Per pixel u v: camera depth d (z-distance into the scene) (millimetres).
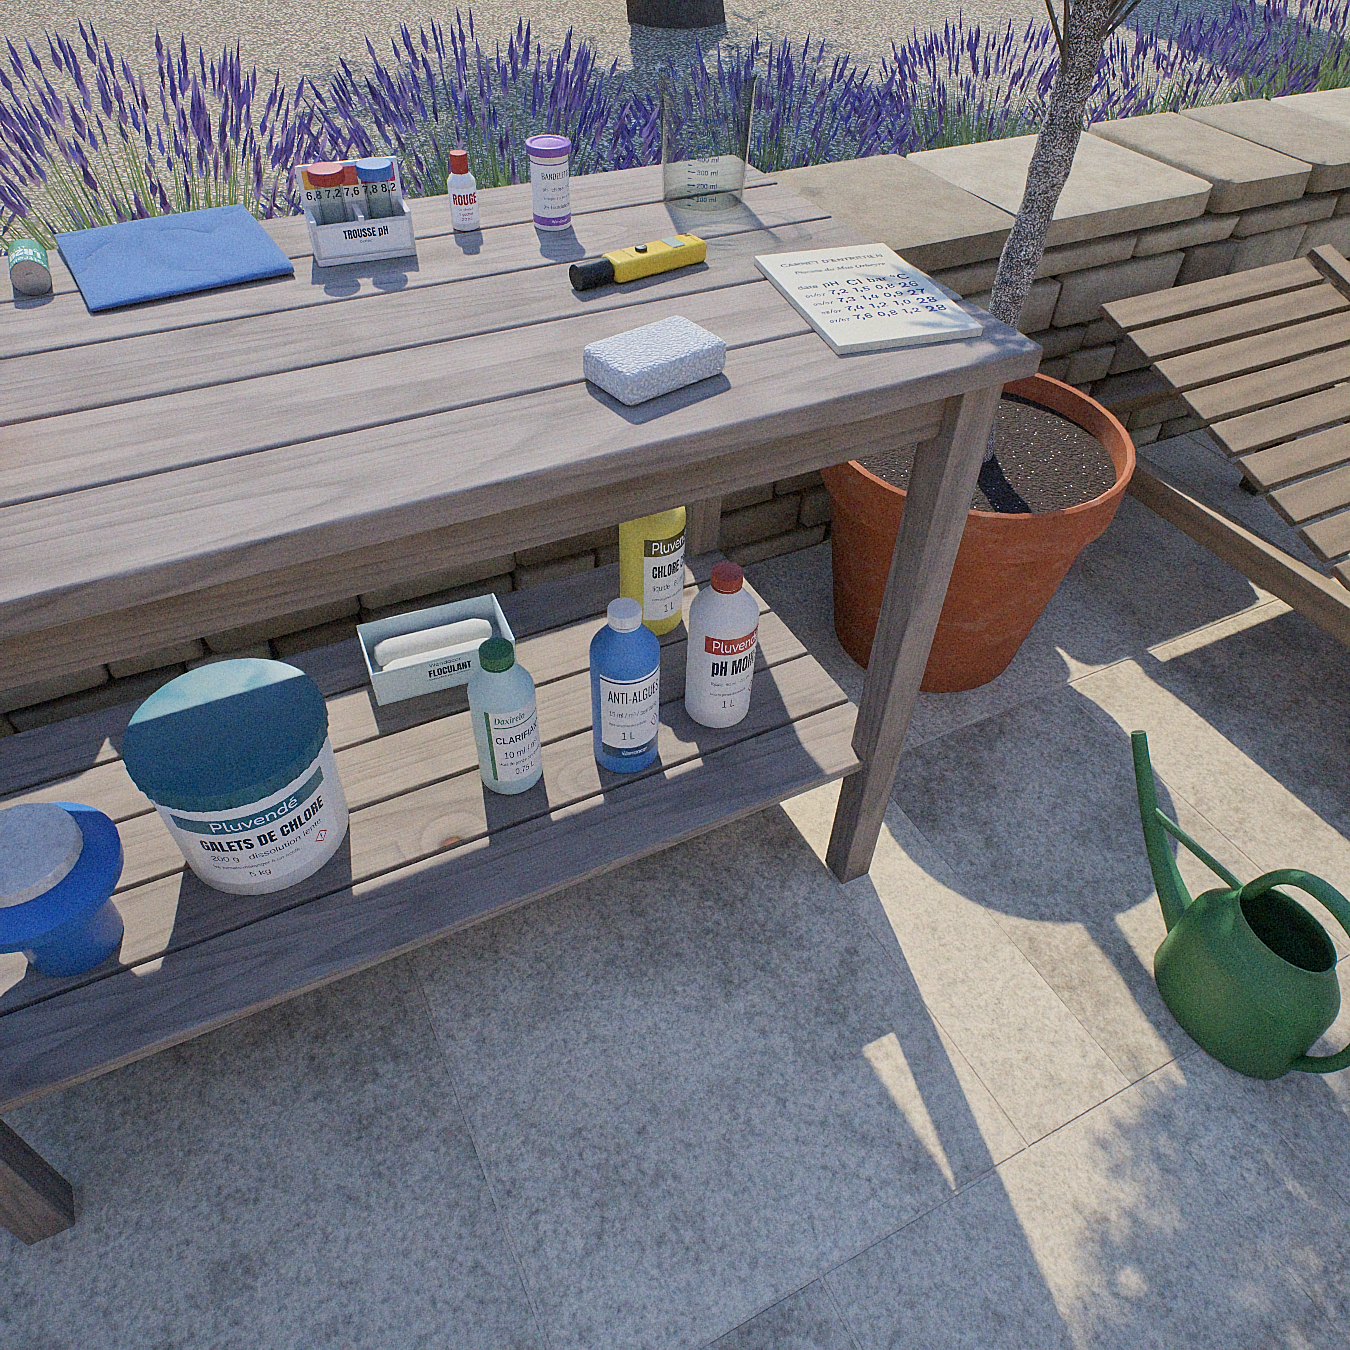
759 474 931
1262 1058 1294
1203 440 2497
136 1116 1254
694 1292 1132
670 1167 1228
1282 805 1664
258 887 1161
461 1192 1201
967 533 1498
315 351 896
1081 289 2024
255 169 1975
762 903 1501
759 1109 1281
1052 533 1502
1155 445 2474
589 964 1421
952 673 1783
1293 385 1823
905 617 1161
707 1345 1096
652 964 1424
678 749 1356
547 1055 1324
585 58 2388
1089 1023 1378
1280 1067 1299
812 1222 1188
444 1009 1366
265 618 785
